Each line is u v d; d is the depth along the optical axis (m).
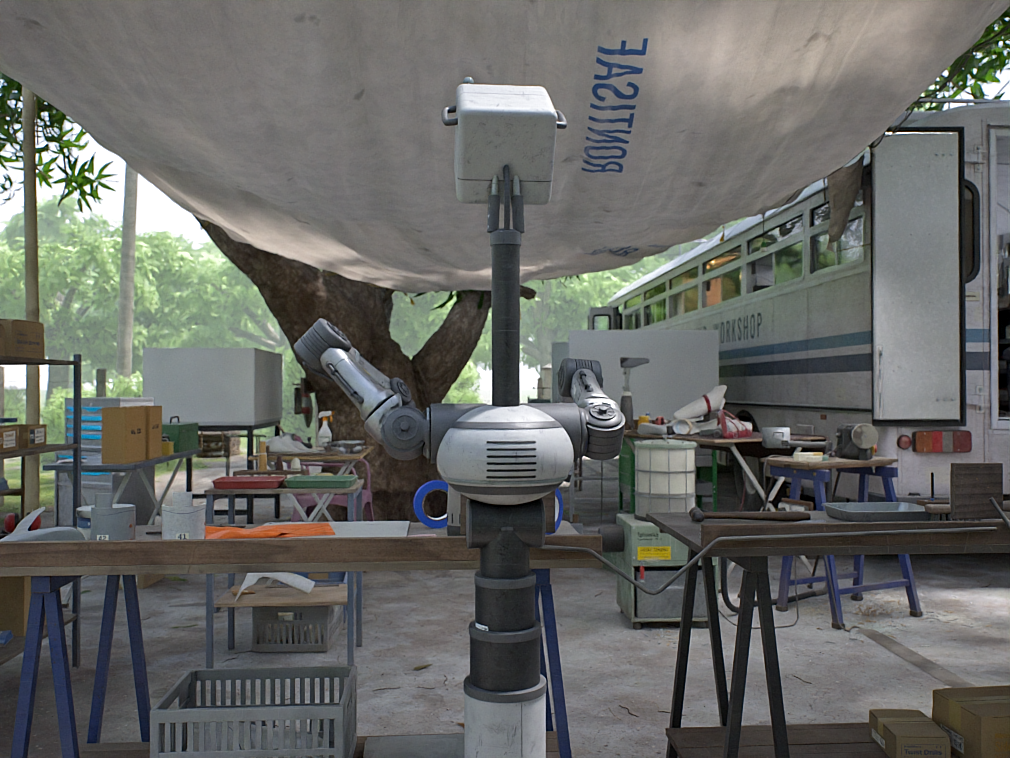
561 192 3.621
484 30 2.705
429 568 1.896
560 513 2.287
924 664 3.711
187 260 25.333
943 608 4.691
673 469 4.338
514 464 1.545
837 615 4.271
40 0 2.483
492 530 1.623
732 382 8.377
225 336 24.524
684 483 4.354
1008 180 7.332
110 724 3.077
